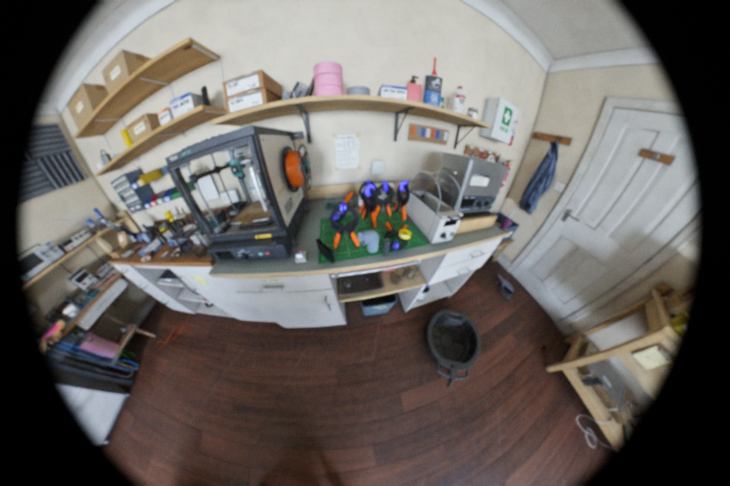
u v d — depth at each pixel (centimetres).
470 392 45.3
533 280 88.7
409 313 102.5
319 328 93.2
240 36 26.6
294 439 30.1
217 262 40.8
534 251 90.4
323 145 71.9
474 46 38.9
